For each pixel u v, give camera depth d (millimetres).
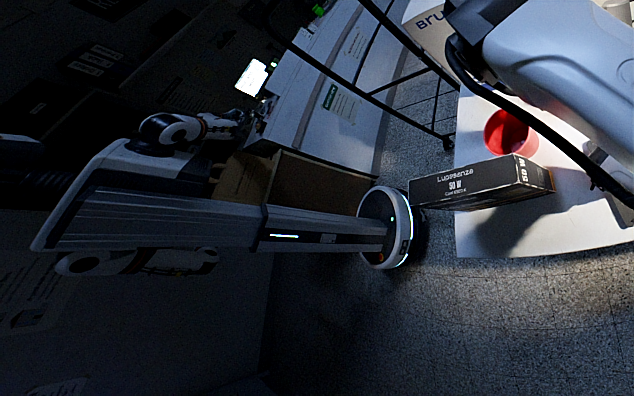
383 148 1457
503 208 435
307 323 652
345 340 638
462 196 282
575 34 95
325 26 1048
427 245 1043
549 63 92
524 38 99
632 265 900
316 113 919
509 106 140
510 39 100
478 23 109
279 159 619
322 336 620
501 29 105
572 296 854
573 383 596
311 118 875
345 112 1163
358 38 1375
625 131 75
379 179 1316
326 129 974
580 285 880
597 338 724
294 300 737
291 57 773
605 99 81
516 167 294
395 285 899
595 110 81
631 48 88
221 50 784
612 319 770
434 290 893
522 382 605
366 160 1254
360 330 698
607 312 792
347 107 1189
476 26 109
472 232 413
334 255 992
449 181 294
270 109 628
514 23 105
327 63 1046
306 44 888
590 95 83
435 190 289
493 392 566
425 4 352
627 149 76
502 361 672
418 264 979
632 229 381
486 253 387
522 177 298
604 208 410
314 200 761
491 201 360
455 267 969
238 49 954
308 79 890
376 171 1317
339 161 1017
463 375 613
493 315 819
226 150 750
